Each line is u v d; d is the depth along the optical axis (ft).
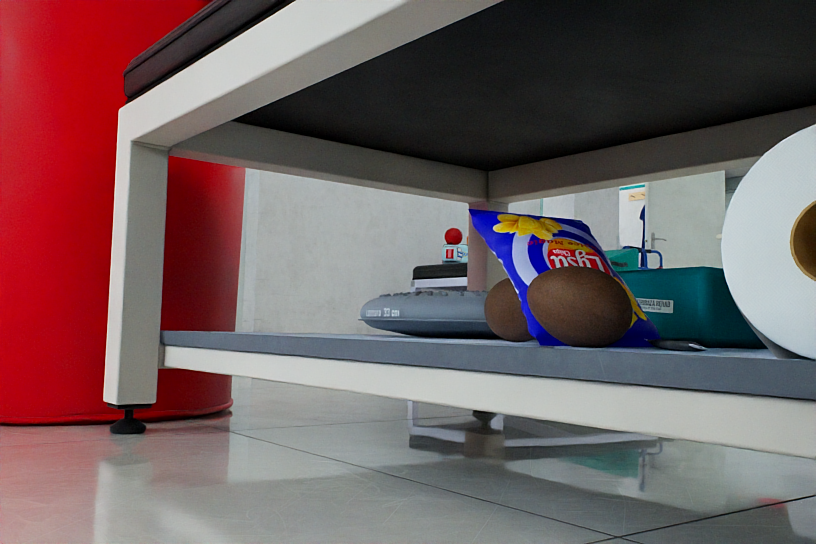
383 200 14.061
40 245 3.378
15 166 3.406
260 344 2.546
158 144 3.214
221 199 3.905
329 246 13.325
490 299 2.302
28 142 3.414
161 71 2.919
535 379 1.619
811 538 1.794
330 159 3.742
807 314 1.259
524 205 16.273
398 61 2.630
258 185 12.581
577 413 1.528
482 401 1.737
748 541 1.747
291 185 12.925
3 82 3.450
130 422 3.159
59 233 3.394
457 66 2.664
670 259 24.351
